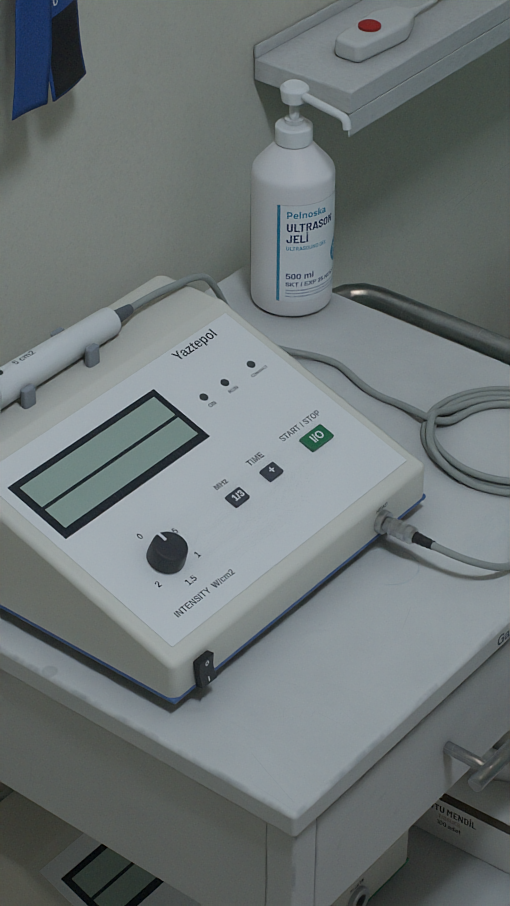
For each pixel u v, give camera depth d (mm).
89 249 1890
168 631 1494
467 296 2490
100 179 1866
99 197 1874
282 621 1585
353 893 1859
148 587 1514
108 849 1797
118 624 1494
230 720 1500
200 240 2020
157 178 1931
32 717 1585
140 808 1550
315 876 1499
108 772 1555
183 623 1502
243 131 2010
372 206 2245
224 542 1560
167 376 1652
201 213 2005
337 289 2019
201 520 1567
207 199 2004
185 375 1658
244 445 1627
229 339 1696
